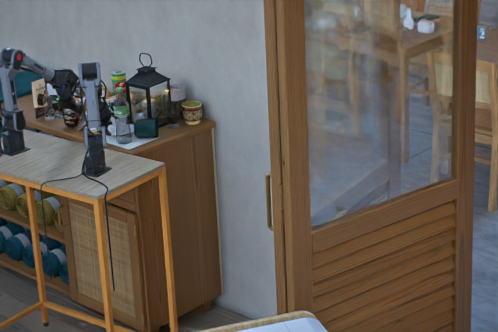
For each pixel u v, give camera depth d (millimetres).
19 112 5025
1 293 6032
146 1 5517
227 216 5565
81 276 5645
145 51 5626
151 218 5273
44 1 6058
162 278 5405
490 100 6440
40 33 6161
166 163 5269
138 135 5217
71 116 5406
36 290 6044
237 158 5401
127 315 5468
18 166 4930
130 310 5449
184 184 5382
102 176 4781
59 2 5974
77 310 5824
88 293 5646
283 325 3325
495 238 6349
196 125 5381
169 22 5450
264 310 5578
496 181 6616
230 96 5313
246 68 5192
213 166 5498
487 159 6867
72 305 5874
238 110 5304
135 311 5414
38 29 6163
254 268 5540
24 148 5103
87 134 4805
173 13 5414
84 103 5429
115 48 5774
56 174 4825
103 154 4802
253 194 5397
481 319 5549
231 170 5452
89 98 4742
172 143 5249
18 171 4877
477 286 5854
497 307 5648
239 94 5270
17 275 6214
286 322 3340
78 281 5675
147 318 5400
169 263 5028
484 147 7596
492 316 5570
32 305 5611
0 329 5443
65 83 5270
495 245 6270
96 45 5869
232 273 5660
